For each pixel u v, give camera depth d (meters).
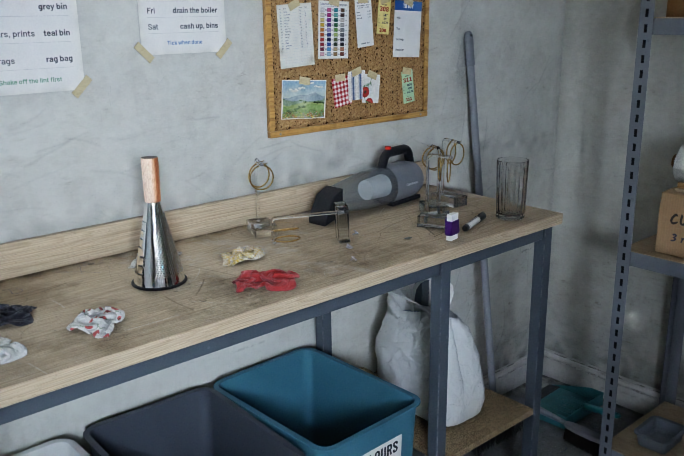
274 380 1.958
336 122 1.987
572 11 2.553
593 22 2.503
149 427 1.733
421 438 1.923
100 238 1.607
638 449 2.253
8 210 1.487
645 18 1.927
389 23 2.040
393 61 2.078
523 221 1.851
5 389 1.060
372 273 1.505
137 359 1.190
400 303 2.083
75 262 1.581
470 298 2.547
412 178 2.013
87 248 1.592
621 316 2.143
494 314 2.658
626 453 2.234
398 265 1.550
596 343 2.732
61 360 1.143
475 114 2.288
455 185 2.375
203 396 1.806
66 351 1.173
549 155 2.685
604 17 2.471
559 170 2.709
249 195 1.845
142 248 1.421
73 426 1.674
